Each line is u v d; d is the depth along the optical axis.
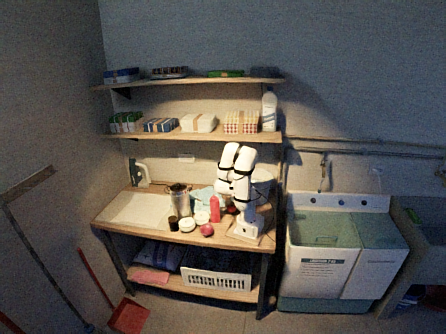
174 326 1.528
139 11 1.257
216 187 1.164
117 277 1.691
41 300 0.987
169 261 1.725
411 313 1.453
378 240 1.200
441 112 1.190
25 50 0.862
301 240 1.637
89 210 1.398
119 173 1.732
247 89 1.383
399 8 1.003
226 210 1.447
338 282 1.322
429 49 1.057
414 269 1.117
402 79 1.165
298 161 1.536
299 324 1.509
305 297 1.440
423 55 1.078
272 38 1.221
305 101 1.351
